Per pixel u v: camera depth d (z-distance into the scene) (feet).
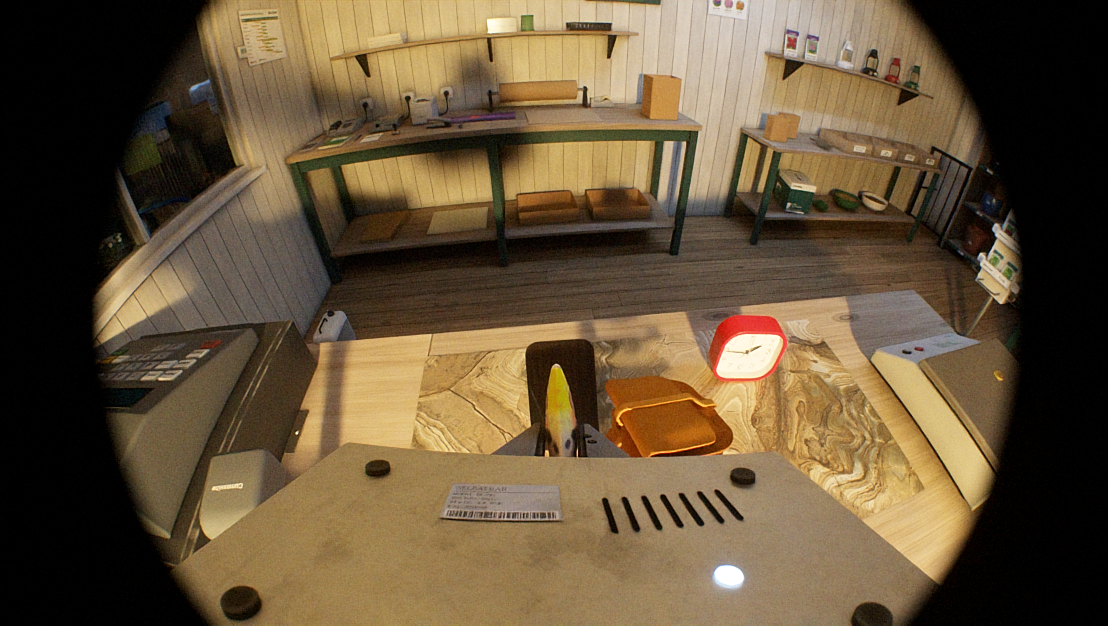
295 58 6.043
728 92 8.111
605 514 0.232
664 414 1.310
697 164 9.274
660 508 0.237
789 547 0.181
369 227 8.259
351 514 0.212
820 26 7.018
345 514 0.211
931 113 8.390
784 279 7.909
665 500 0.245
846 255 8.777
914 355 1.731
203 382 1.266
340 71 6.850
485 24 6.760
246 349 1.590
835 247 9.077
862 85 7.959
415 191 8.906
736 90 8.084
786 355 2.097
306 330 6.788
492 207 8.987
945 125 8.627
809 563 0.164
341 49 6.561
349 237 8.124
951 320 6.729
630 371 2.045
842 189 10.056
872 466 1.502
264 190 5.493
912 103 8.220
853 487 1.438
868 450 1.571
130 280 2.777
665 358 2.111
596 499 0.251
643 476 0.283
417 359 2.131
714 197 9.930
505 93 7.259
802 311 2.407
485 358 2.131
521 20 6.509
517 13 6.694
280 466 0.984
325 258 7.571
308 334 6.733
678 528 0.213
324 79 6.879
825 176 9.739
